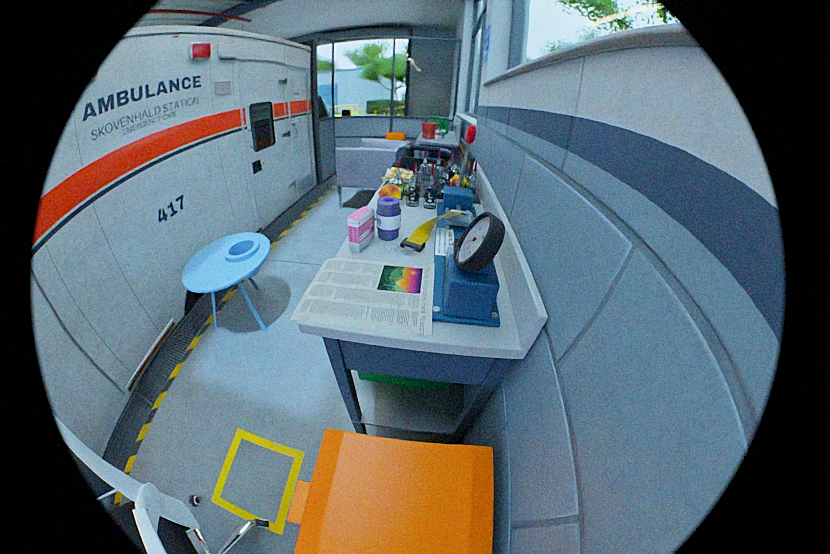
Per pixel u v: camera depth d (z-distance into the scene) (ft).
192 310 5.018
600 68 0.659
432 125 6.918
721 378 0.249
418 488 1.195
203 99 3.890
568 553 0.488
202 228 5.217
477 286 1.422
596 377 0.786
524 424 1.323
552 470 0.880
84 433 1.395
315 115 9.618
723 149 0.222
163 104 2.823
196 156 4.394
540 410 1.178
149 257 3.631
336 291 1.781
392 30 13.863
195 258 4.140
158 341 3.927
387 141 9.295
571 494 0.676
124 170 2.495
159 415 2.895
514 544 0.877
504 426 1.646
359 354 1.823
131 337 3.170
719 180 0.264
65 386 1.266
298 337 4.785
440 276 1.906
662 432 0.390
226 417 3.283
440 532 0.980
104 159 1.925
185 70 2.915
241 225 6.856
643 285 0.604
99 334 2.321
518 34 2.571
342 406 3.784
